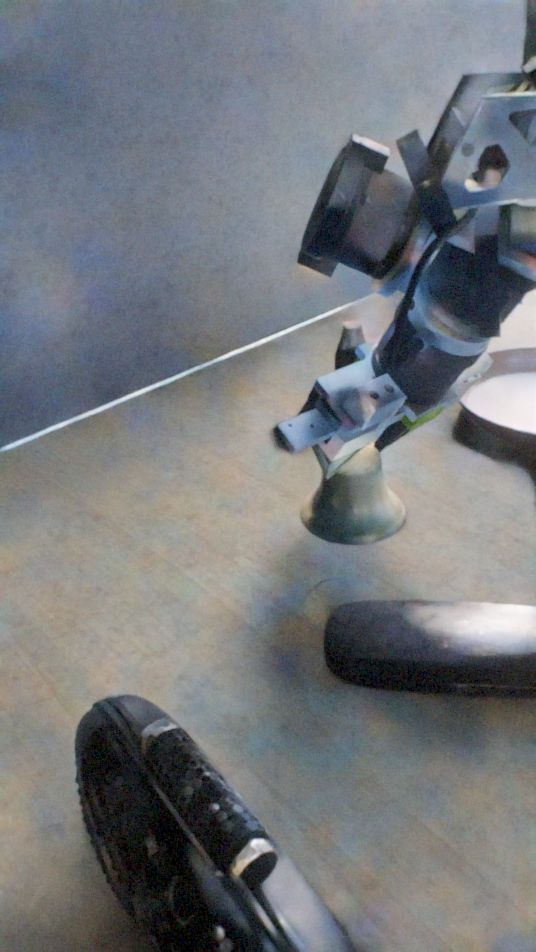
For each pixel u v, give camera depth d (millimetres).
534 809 447
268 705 515
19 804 465
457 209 448
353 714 506
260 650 554
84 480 737
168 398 858
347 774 471
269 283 937
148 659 553
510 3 1032
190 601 598
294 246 941
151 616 587
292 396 848
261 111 842
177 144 792
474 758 476
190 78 775
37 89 685
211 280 880
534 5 1050
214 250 868
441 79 1000
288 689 525
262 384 874
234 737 496
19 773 482
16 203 709
